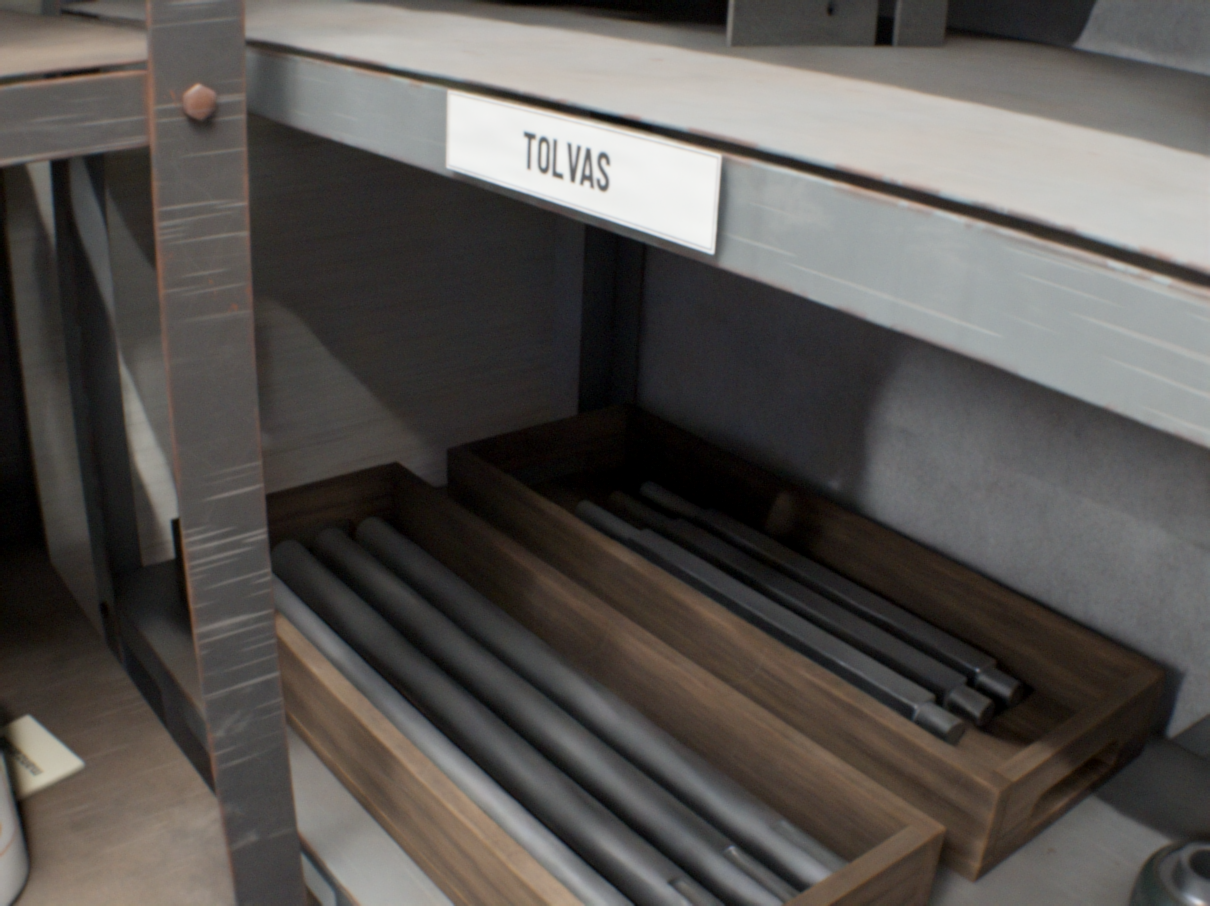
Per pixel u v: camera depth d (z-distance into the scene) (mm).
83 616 770
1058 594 769
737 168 268
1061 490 751
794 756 596
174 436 435
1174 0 617
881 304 246
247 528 468
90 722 669
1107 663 686
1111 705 633
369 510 861
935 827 541
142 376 896
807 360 898
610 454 991
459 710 651
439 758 611
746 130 277
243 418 451
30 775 613
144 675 864
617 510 912
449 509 811
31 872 552
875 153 260
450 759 610
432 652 717
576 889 532
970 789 580
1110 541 730
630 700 694
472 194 1030
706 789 602
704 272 962
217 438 447
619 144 291
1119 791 659
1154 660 720
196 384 434
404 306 1026
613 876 555
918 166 250
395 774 579
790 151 256
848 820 575
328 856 588
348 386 1017
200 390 436
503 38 458
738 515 911
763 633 690
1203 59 613
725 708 630
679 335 1001
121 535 817
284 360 971
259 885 530
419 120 365
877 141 276
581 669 727
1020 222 732
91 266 742
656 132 969
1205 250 200
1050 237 718
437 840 560
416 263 1019
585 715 665
